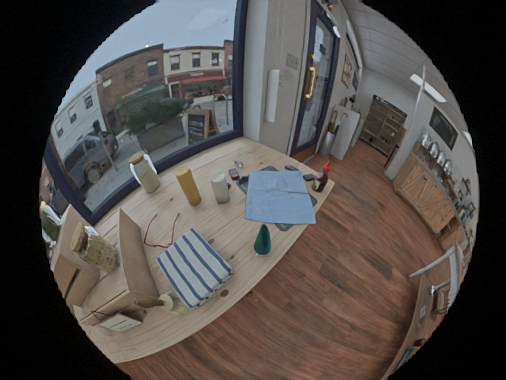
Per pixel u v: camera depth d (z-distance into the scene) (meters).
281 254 0.340
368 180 1.656
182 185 0.355
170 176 0.547
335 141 1.846
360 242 0.931
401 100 1.401
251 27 0.250
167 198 0.451
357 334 0.355
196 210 0.424
